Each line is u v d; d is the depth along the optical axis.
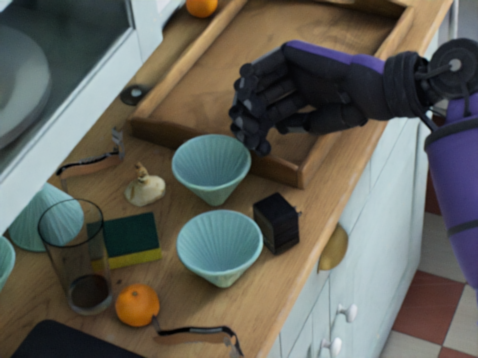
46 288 1.408
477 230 1.174
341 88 1.352
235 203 1.495
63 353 1.299
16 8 1.272
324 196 1.488
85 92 1.077
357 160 1.538
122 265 1.420
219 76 1.714
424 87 1.271
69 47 1.196
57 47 1.199
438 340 2.322
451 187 1.201
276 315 1.332
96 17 1.219
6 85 1.116
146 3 1.154
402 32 1.737
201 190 1.413
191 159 1.488
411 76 1.278
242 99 1.378
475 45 1.237
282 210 1.378
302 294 1.485
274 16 1.830
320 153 1.520
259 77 1.395
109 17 1.208
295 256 1.406
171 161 1.579
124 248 1.408
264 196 1.500
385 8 1.781
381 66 1.300
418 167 2.087
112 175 1.569
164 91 1.680
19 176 0.999
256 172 1.527
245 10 1.854
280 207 1.383
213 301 1.360
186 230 1.356
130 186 1.523
